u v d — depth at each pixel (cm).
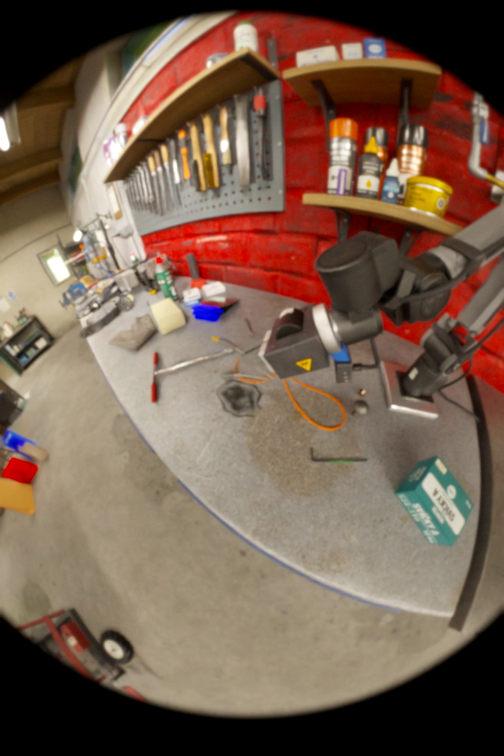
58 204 141.6
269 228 50.1
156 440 28.7
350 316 15.5
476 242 6.9
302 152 26.6
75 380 161.9
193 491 22.8
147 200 64.2
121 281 78.2
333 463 24.2
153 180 52.6
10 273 125.1
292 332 19.8
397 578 9.1
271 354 20.1
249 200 43.7
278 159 29.5
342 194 22.1
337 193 22.4
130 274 74.5
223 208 50.4
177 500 84.9
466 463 17.0
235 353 43.6
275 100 15.2
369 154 13.2
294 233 47.4
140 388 37.6
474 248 7.1
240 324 52.5
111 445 108.6
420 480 15.5
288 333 20.1
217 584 50.3
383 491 19.3
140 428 30.5
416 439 23.8
